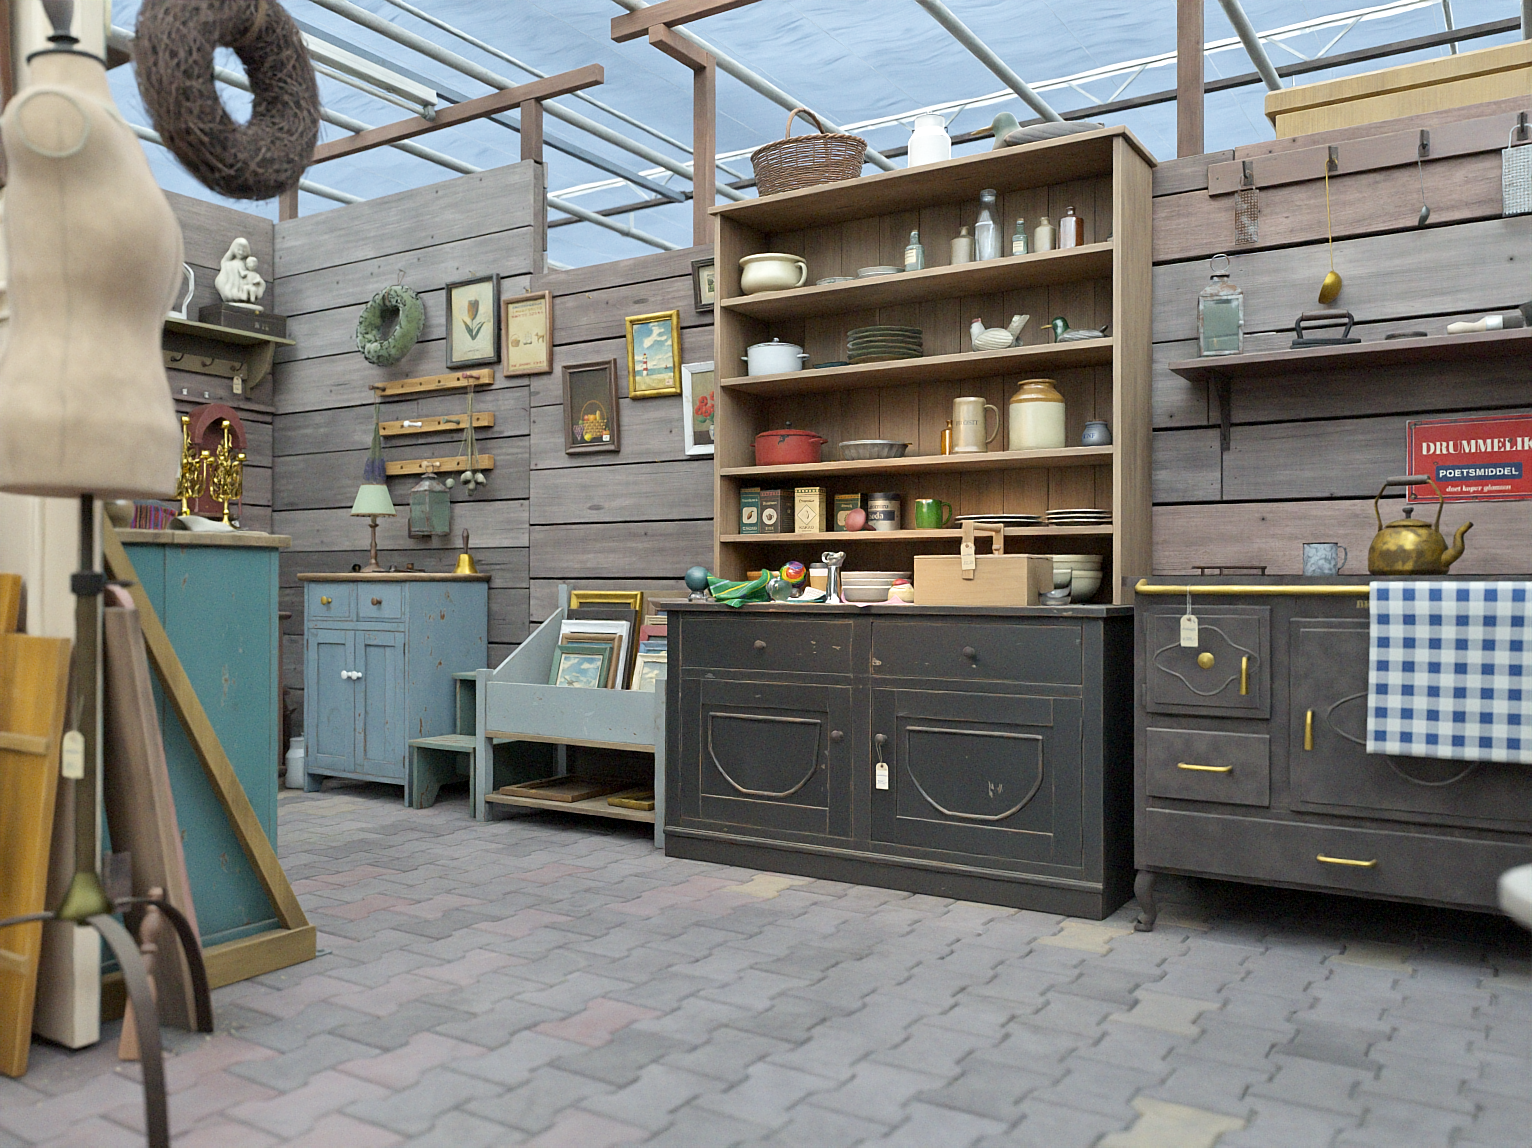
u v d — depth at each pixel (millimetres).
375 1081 1936
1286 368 3049
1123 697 3004
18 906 1979
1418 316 2987
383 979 2432
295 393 5261
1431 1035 2136
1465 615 2343
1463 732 2341
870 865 3183
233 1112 1815
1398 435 2994
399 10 4606
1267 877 2614
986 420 3543
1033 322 3469
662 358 4177
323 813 4188
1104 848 2874
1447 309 2940
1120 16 4639
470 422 4593
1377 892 2501
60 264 1732
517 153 6135
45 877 1977
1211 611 2679
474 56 5001
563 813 4200
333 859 3491
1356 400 3044
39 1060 2013
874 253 3741
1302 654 2576
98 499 1992
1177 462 3276
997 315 3527
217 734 2445
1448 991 2369
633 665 4161
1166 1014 2239
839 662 3245
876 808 3184
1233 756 2652
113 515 2285
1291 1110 1832
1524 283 2856
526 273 4563
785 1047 2078
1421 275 2970
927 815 3114
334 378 5124
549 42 4866
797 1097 1874
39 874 1969
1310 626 2571
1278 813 2615
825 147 3575
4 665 2081
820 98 5439
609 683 4094
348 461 5076
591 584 4369
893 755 3158
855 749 3218
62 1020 2050
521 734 3950
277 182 2287
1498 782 2385
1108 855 2900
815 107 5540
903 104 5488
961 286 3462
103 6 2074
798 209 3672
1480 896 2403
